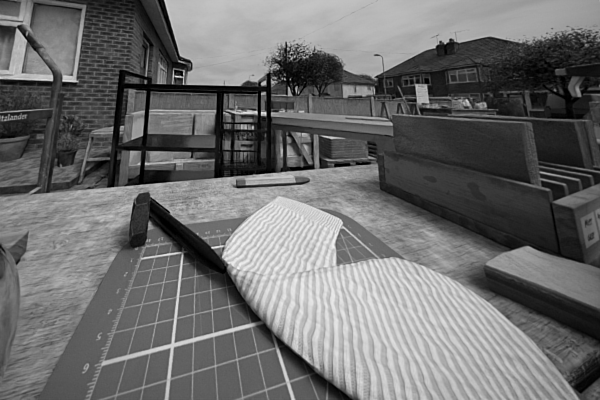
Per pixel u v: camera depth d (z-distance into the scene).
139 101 2.888
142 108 2.889
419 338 0.080
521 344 0.079
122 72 0.958
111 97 2.875
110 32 2.980
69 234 0.146
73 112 2.717
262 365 0.074
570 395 0.066
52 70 0.676
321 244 0.133
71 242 0.138
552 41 8.484
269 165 0.904
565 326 0.092
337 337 0.076
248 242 0.133
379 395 0.061
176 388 0.067
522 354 0.076
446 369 0.070
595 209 0.131
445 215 0.176
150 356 0.075
